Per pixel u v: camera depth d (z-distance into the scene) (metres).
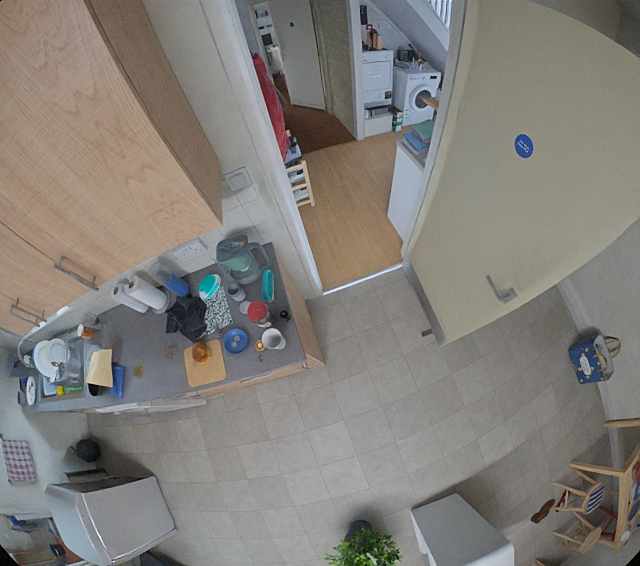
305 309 1.779
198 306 1.082
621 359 0.923
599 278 1.174
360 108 2.489
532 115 0.423
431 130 1.299
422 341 1.733
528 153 0.505
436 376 1.598
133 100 0.242
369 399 1.597
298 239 1.241
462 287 1.170
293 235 1.198
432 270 1.482
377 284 1.992
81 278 0.492
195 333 1.016
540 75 0.319
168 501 1.254
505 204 0.694
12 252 0.280
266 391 1.706
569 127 0.324
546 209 0.516
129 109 0.250
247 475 1.400
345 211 2.378
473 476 1.177
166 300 1.109
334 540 1.083
